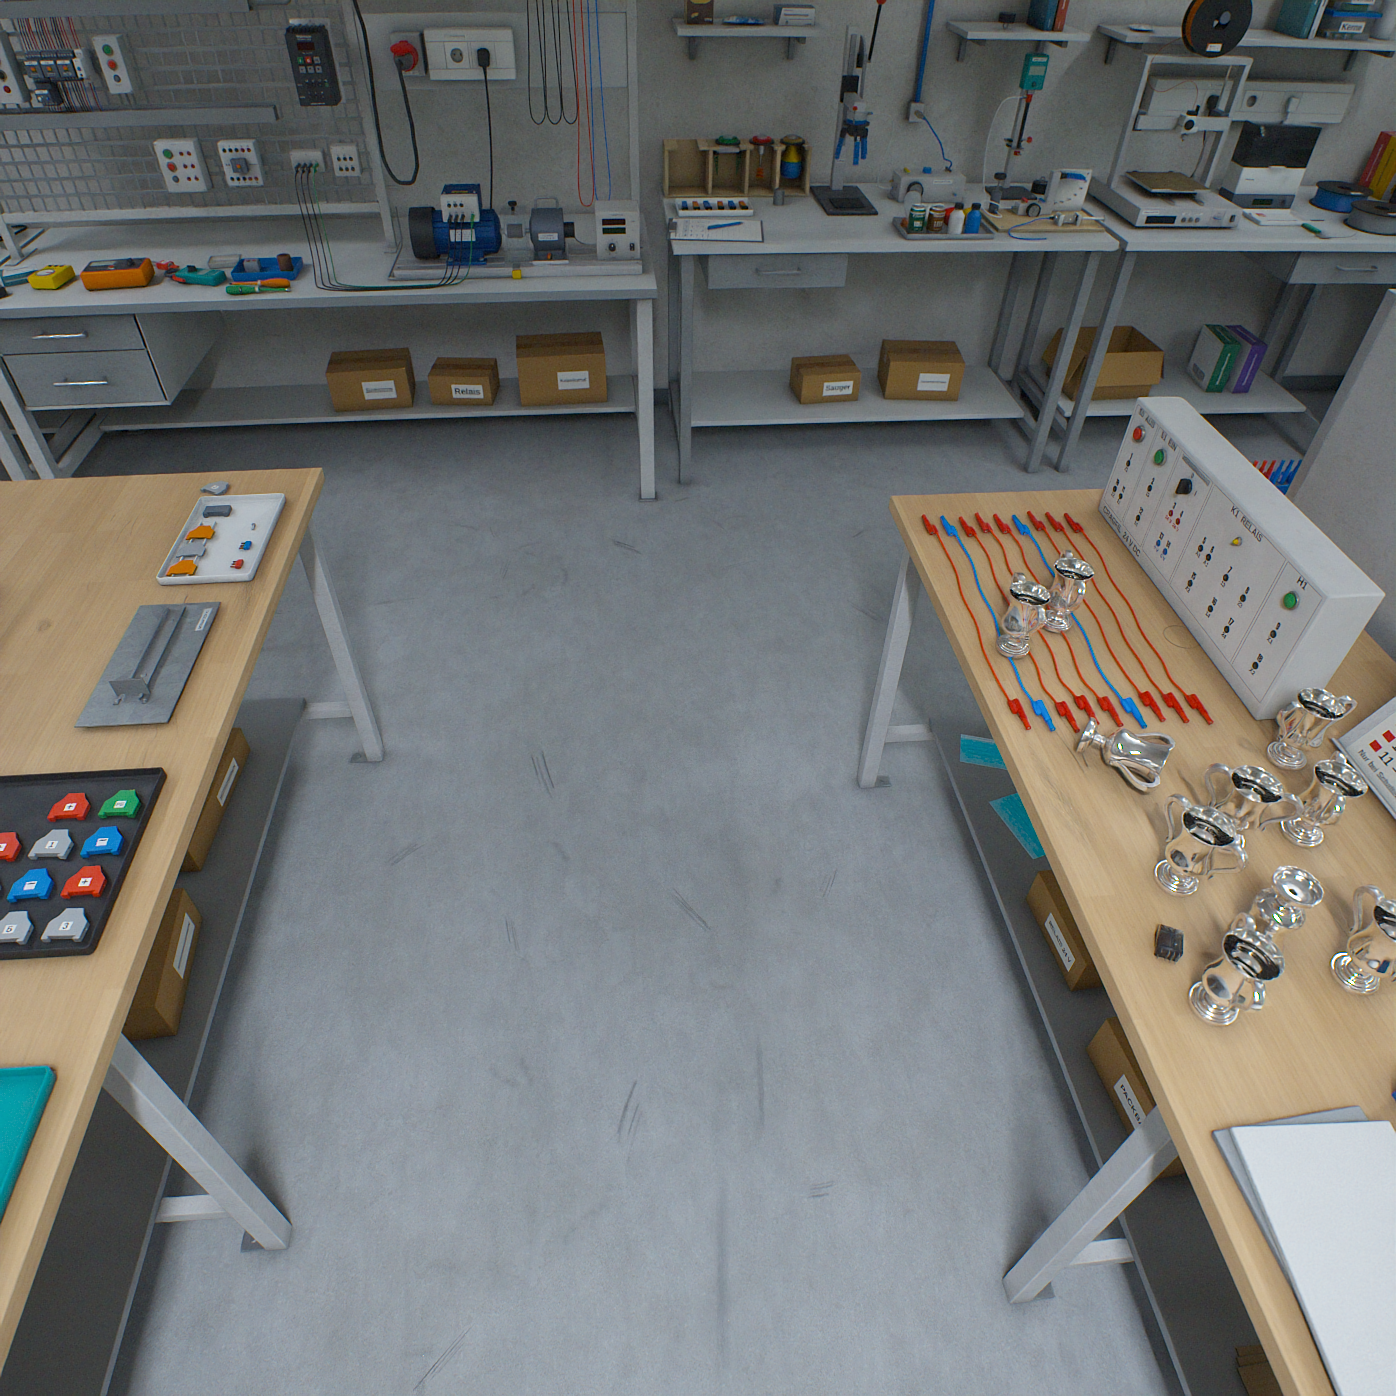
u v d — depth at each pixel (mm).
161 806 1301
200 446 3765
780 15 3011
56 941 1137
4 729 1405
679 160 3350
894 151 3473
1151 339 4089
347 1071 1894
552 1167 1766
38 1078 1011
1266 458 3831
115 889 1183
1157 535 1700
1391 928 1090
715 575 3164
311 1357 1532
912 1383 1521
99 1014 1072
